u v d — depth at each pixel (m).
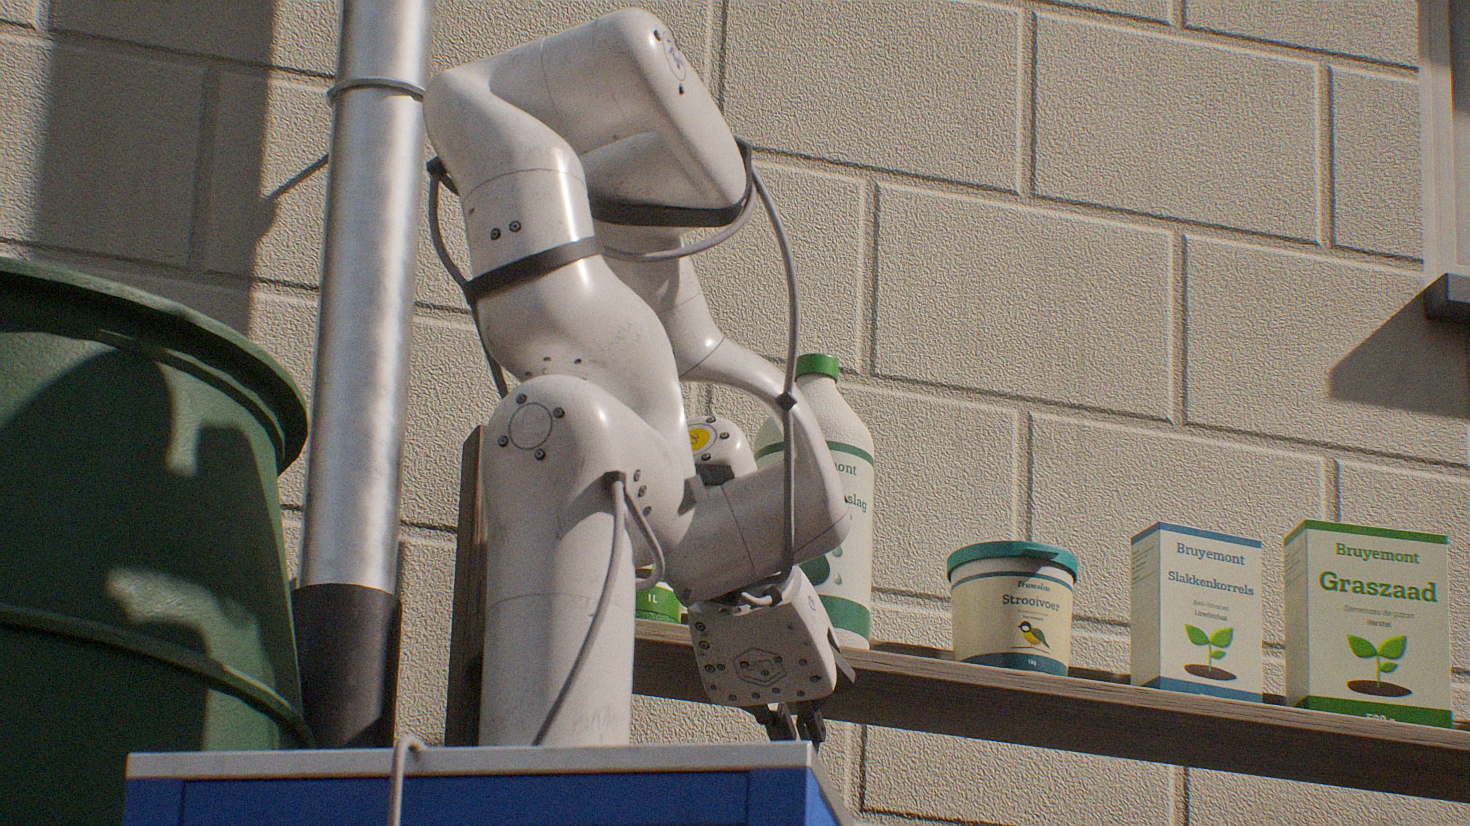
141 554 2.908
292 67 3.770
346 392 3.558
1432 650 3.720
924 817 3.717
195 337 3.019
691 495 2.869
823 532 3.092
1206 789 3.811
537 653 2.726
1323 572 3.722
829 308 3.856
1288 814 3.828
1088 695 3.552
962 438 3.853
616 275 3.051
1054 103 4.002
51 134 3.677
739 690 3.279
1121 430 3.907
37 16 3.710
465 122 2.904
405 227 3.629
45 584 2.849
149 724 2.866
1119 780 3.788
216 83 3.742
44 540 2.865
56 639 2.840
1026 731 3.633
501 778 2.509
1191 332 3.965
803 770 2.477
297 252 3.712
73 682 2.836
